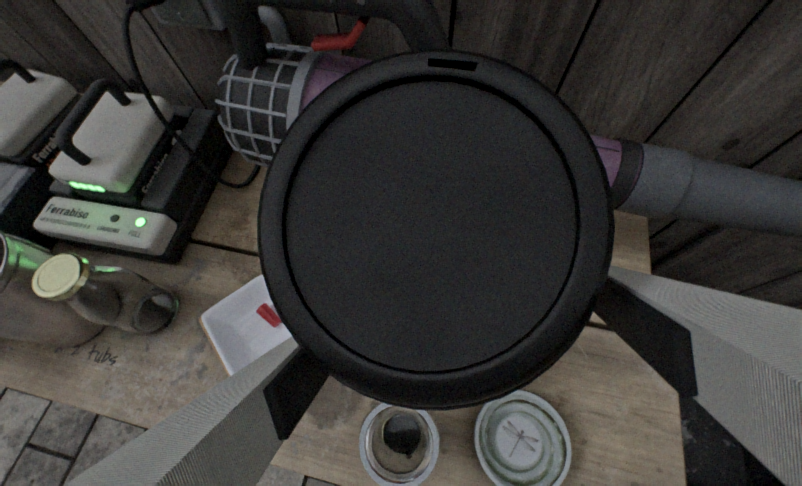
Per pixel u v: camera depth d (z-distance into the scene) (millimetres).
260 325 413
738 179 305
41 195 466
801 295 739
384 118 59
